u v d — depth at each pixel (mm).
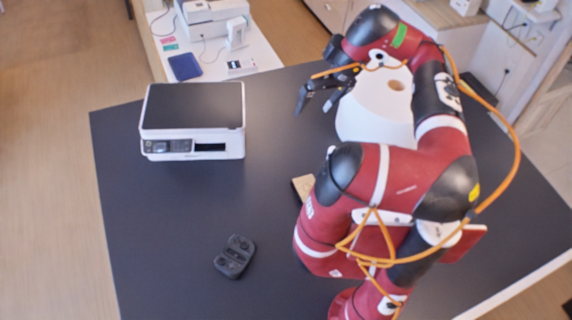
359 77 1483
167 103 1434
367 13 800
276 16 3683
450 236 575
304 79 1823
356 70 899
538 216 1417
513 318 1993
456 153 582
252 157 1516
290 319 1141
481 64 2519
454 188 540
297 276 1227
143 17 2242
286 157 1526
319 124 1647
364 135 1461
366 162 553
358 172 553
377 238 752
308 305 1171
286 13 3728
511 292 1223
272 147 1553
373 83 1464
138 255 1236
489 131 1689
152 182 1416
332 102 1085
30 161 2463
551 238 1357
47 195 2312
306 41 3452
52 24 3454
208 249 1267
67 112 2756
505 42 2283
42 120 2695
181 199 1379
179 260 1236
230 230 1315
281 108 1693
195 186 1417
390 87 1519
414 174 548
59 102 2816
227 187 1422
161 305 1141
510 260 1295
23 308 1874
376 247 782
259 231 1319
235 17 2092
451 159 568
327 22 3439
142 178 1424
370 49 836
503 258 1299
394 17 798
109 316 1897
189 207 1360
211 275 1212
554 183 2611
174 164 1472
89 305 1922
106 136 1538
